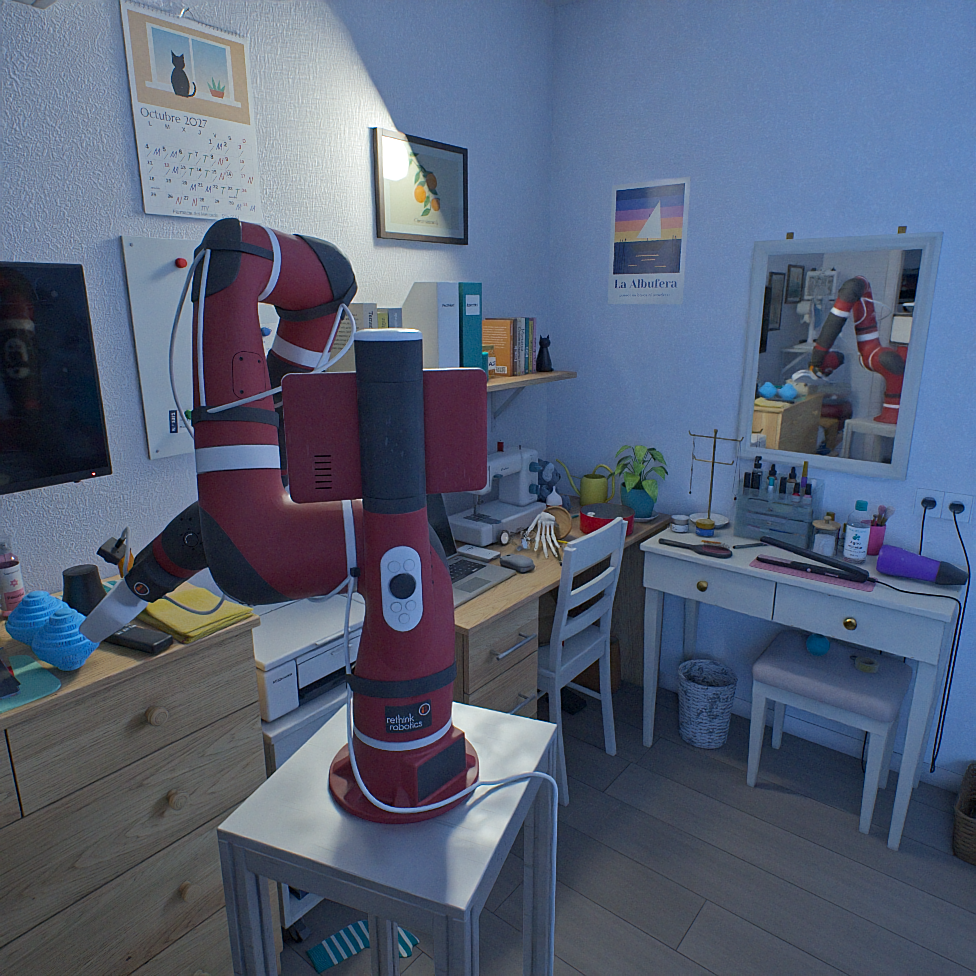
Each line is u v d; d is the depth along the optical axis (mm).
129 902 1300
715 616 2650
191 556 1051
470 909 783
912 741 1917
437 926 787
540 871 1131
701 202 2378
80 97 1435
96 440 1477
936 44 1904
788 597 2028
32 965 1178
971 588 2107
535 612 2006
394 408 824
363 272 2075
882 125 2016
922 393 2086
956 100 1901
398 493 850
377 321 1882
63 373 1408
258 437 908
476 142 2362
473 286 2080
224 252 907
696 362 2499
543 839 1114
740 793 2247
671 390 2580
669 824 2117
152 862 1324
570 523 2357
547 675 2116
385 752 910
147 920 1335
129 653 1264
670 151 2408
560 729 2158
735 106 2251
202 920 1433
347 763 974
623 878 1921
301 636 1648
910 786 1947
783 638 2314
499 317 2524
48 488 1503
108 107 1478
